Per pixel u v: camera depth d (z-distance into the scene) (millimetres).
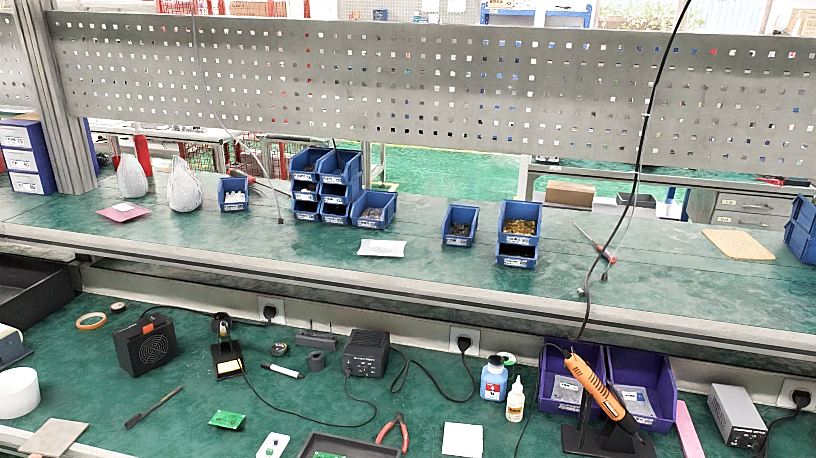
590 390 1222
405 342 1633
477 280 1300
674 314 1179
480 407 1402
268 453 1244
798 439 1320
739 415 1299
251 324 1710
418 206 1721
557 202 4343
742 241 1515
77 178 1748
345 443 1271
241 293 1714
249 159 5200
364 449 1261
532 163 3309
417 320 1592
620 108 1293
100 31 1549
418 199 1776
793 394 1386
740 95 1222
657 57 1233
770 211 3081
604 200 4425
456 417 1368
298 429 1323
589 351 1471
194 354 1580
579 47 1264
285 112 1507
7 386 1395
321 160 1538
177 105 1581
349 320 1652
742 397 1356
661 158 1314
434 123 1417
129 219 1592
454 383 1484
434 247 1457
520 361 1561
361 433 1315
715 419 1364
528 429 1336
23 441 1290
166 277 1772
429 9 6653
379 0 6762
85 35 1566
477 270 1345
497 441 1299
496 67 1326
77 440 1280
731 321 1158
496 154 6292
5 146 1710
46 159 1740
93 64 1596
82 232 1506
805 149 1232
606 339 1501
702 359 1429
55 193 1771
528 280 1304
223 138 3807
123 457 1237
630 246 1483
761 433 1264
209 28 1466
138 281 1801
